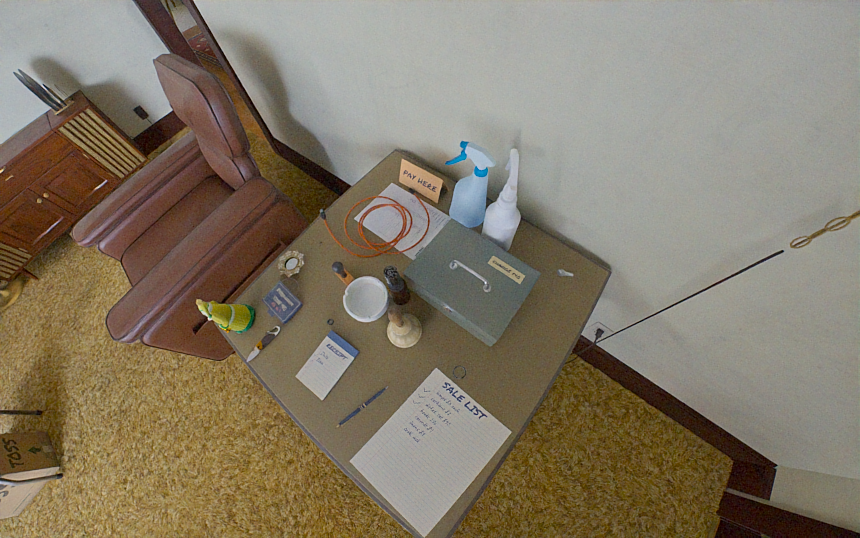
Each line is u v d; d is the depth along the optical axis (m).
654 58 0.344
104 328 1.407
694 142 0.388
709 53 0.297
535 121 0.564
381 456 0.541
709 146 0.376
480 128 0.677
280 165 1.946
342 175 1.523
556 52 0.428
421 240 0.769
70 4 1.266
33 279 1.592
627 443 1.095
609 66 0.392
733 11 0.253
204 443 1.133
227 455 1.116
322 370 0.620
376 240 0.779
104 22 1.451
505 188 0.562
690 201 0.460
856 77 0.218
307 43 0.809
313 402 0.594
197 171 1.266
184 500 1.018
